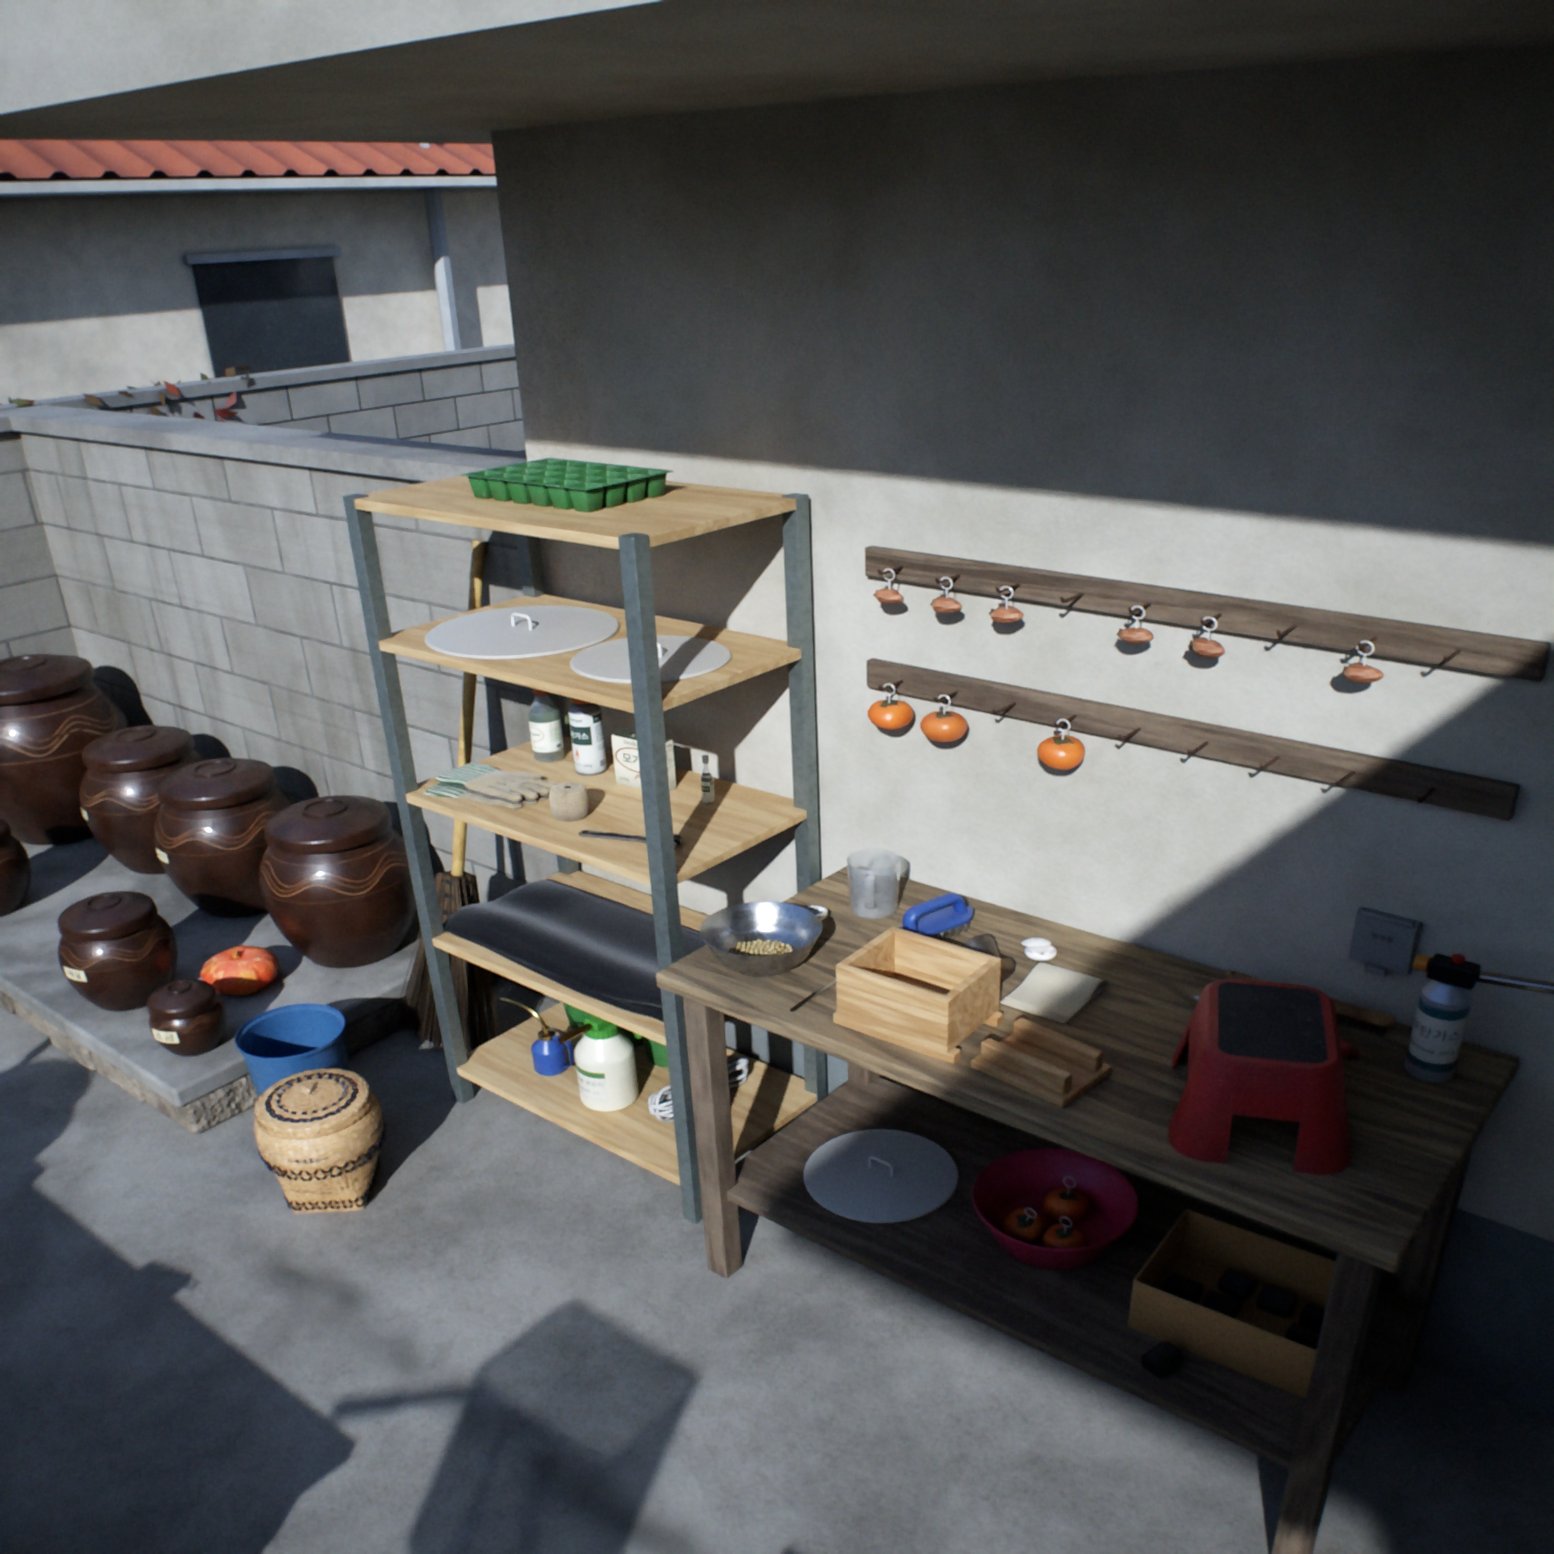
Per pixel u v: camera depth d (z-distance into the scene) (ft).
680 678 8.133
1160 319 6.667
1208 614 7.035
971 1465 7.540
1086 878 8.227
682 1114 9.047
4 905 12.861
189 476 12.649
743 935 8.174
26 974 11.933
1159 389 6.808
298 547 11.982
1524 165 5.500
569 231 8.728
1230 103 6.086
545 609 9.603
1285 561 6.758
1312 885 7.340
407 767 9.553
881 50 5.176
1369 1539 7.010
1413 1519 7.109
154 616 14.105
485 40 4.543
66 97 5.823
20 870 12.882
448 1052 10.655
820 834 9.436
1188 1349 7.312
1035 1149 8.515
